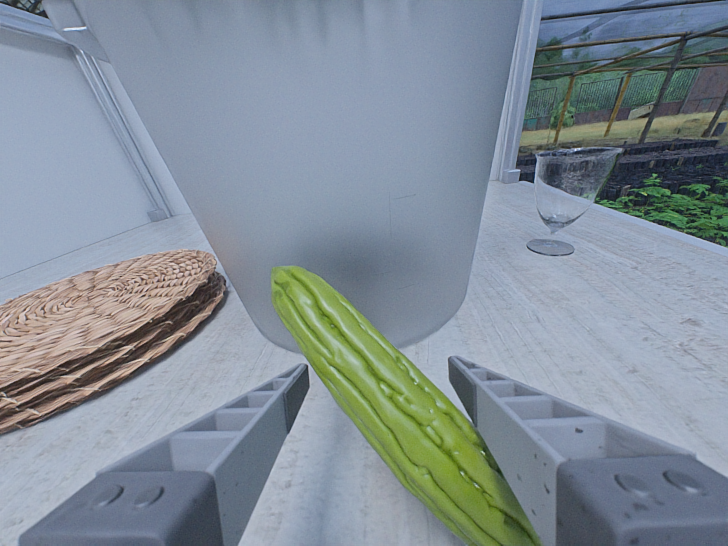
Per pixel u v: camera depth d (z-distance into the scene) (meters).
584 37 4.284
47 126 0.625
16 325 0.242
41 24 0.596
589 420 0.057
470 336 0.219
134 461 0.055
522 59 0.612
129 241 0.680
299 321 0.108
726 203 1.699
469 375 0.089
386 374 0.093
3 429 0.184
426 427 0.086
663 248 0.308
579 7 3.193
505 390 0.081
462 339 0.217
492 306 0.251
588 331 0.207
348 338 0.102
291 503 0.130
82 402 0.206
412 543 0.112
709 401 0.147
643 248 0.314
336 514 0.124
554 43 4.547
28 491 0.149
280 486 0.137
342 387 0.095
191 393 0.201
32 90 0.598
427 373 0.191
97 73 0.718
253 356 0.230
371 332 0.108
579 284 0.265
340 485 0.135
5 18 0.530
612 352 0.186
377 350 0.099
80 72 0.700
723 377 0.158
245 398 0.084
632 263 0.287
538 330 0.215
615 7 3.295
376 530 0.117
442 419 0.087
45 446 0.174
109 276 0.335
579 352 0.190
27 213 0.582
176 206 0.939
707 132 5.713
